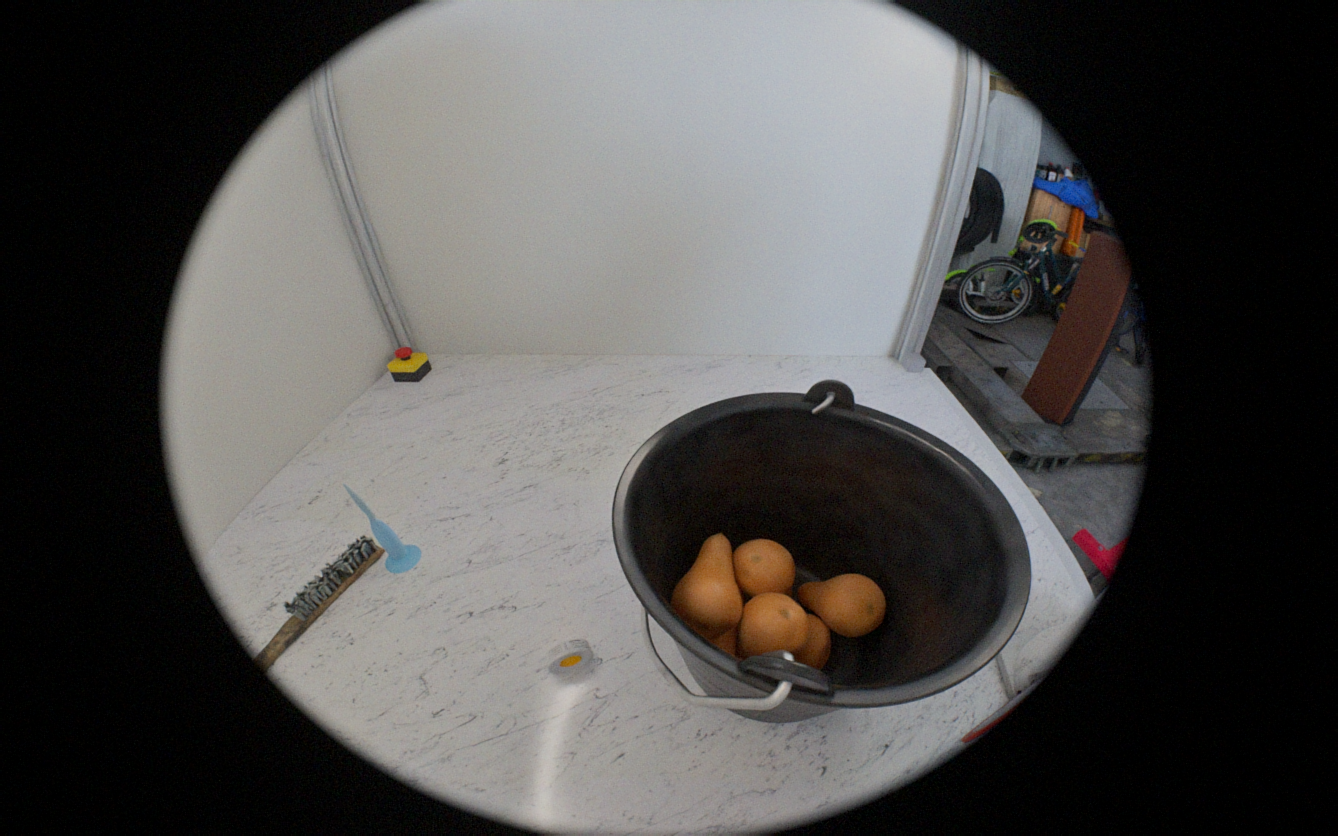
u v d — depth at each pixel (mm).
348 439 815
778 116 729
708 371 991
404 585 537
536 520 632
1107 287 1475
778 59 669
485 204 871
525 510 650
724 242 886
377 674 432
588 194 846
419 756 358
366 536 608
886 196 796
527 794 335
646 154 791
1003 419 1790
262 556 567
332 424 862
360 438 817
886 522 425
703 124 750
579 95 732
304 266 779
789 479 482
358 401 936
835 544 489
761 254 895
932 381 925
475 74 713
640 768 359
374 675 431
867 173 774
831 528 486
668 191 831
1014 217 2893
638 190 835
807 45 649
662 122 753
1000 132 2526
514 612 506
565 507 653
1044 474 1613
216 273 585
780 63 673
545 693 423
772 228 859
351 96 735
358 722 380
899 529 410
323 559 569
